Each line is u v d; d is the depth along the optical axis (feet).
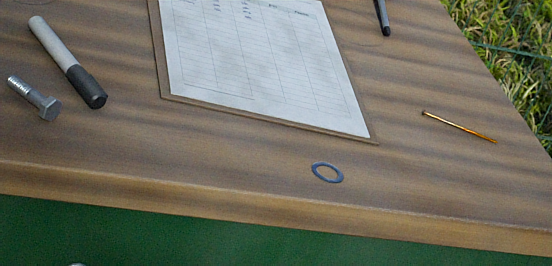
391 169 4.160
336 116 4.298
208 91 4.115
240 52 4.436
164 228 3.750
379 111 4.483
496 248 4.170
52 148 3.535
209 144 3.868
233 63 4.346
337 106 4.363
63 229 3.635
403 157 4.260
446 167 4.313
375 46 4.943
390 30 5.130
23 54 3.905
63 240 3.655
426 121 4.554
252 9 4.774
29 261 3.654
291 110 4.216
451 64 5.069
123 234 3.713
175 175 3.654
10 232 3.582
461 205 4.129
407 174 4.171
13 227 3.577
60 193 3.512
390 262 4.114
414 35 5.179
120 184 3.561
